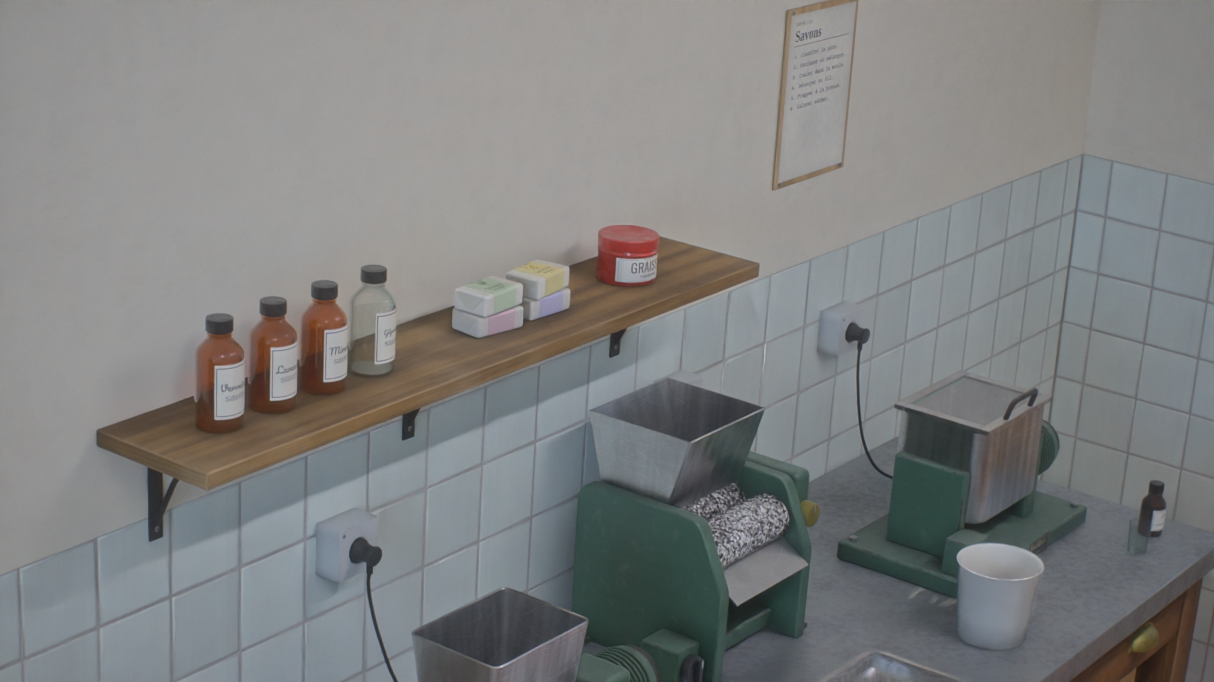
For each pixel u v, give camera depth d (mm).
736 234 4075
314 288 3081
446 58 3334
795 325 4318
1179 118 4991
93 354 2927
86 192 2848
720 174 3986
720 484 3800
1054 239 5138
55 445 2912
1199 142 4976
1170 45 4962
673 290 3611
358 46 3179
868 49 4279
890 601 4016
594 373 3834
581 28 3570
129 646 3111
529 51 3482
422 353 3288
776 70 4045
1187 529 4371
